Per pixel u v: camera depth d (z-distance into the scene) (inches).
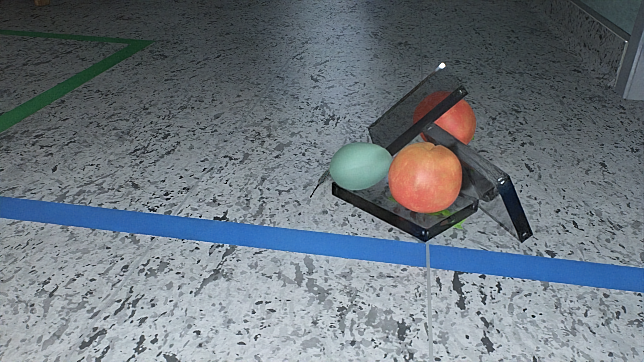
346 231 24.71
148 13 63.17
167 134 33.45
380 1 74.45
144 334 18.74
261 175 29.17
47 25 56.61
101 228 24.27
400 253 23.34
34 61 45.60
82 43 50.97
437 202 23.47
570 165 31.46
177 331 18.91
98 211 25.50
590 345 18.96
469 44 55.32
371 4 72.35
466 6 73.27
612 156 32.73
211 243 23.56
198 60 47.37
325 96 40.37
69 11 62.76
